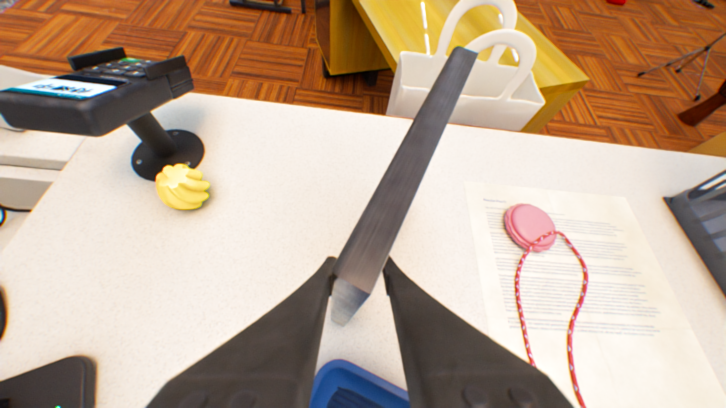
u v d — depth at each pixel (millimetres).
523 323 339
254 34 2037
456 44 920
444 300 347
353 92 1844
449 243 388
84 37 1810
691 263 417
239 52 1915
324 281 105
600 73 2319
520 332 338
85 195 362
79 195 361
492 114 542
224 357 62
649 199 473
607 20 2846
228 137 436
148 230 348
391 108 613
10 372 265
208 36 1964
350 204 401
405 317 79
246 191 392
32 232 331
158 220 356
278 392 52
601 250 410
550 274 381
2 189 428
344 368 282
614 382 322
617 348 342
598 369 327
